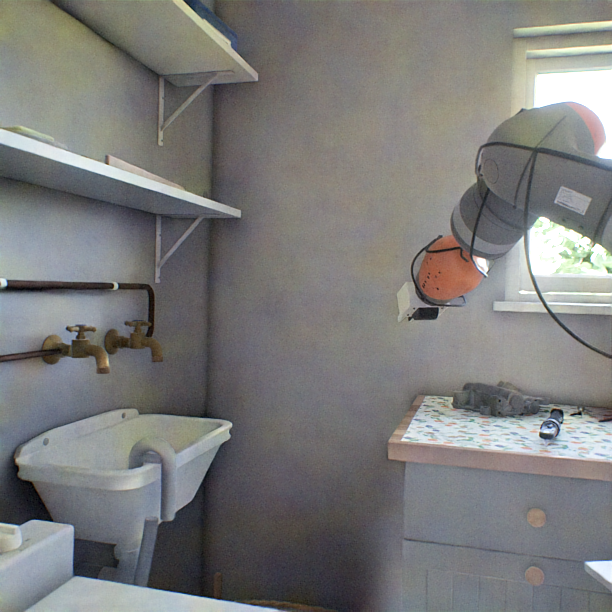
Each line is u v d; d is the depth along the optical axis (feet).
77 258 4.147
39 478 3.489
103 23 4.110
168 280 5.349
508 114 5.388
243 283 6.048
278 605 5.806
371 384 5.727
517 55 5.551
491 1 5.415
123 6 3.851
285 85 5.916
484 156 3.039
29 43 3.659
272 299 5.972
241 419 6.068
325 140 5.818
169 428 4.831
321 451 5.859
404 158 5.627
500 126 3.019
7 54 3.495
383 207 5.682
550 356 5.318
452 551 3.832
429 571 3.870
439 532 3.851
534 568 3.633
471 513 3.799
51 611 2.638
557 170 2.770
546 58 5.652
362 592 5.769
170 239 5.362
